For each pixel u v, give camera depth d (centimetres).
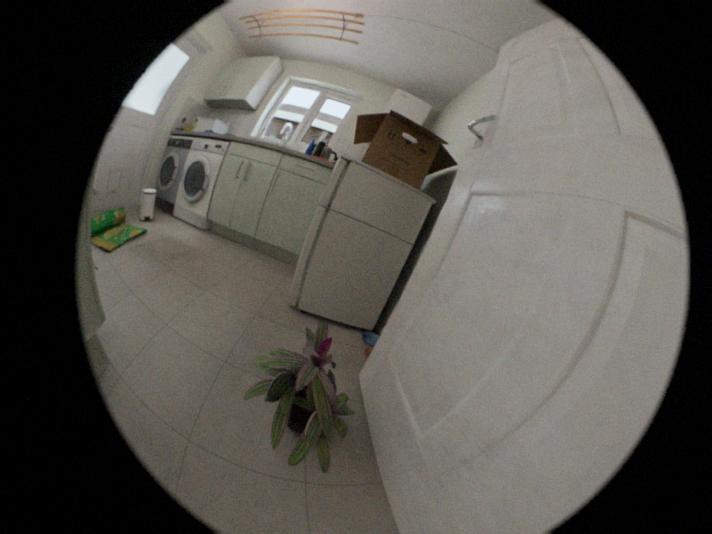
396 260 92.1
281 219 124.3
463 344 30.3
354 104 155.9
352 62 108.1
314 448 31.6
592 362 8.6
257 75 79.2
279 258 140.9
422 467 21.6
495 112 35.2
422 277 51.6
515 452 10.9
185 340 33.9
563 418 8.3
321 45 77.5
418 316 47.8
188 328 38.6
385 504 18.9
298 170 114.9
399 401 39.3
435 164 101.1
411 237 89.7
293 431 33.9
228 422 23.9
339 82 129.8
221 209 107.0
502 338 23.5
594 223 11.8
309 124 155.1
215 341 44.4
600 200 10.4
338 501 17.2
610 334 7.4
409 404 36.5
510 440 13.1
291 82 122.7
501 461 11.5
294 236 131.0
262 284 96.5
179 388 19.5
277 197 117.9
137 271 27.8
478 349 26.7
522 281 23.1
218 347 43.3
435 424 26.8
